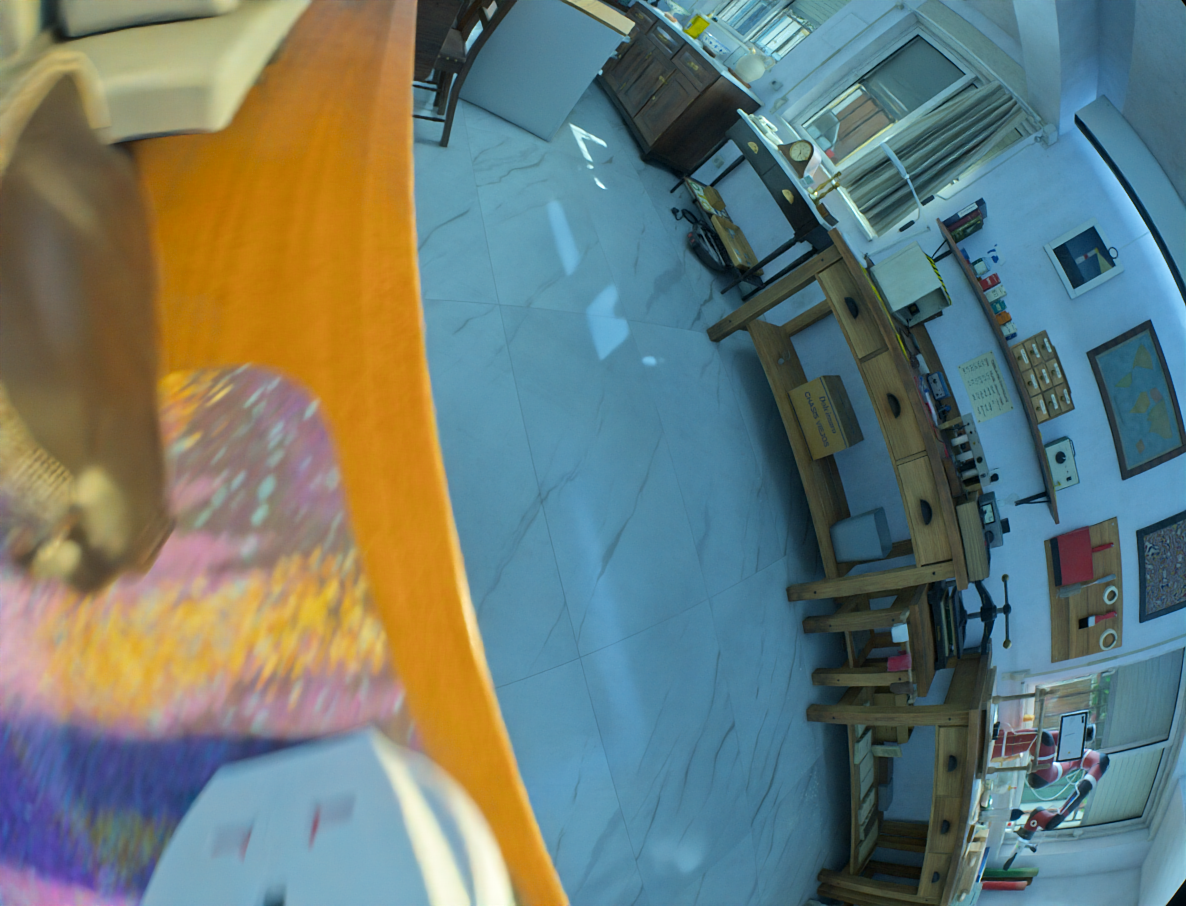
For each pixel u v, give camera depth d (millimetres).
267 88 118
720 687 1352
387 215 132
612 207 2020
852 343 1405
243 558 77
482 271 1413
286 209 111
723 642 1430
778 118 1940
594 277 1719
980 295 1138
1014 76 671
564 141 2064
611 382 1553
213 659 65
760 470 1896
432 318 1247
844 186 1670
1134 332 575
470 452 1174
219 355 89
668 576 1394
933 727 1386
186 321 85
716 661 1382
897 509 1742
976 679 1016
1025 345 1016
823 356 2062
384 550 100
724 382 1968
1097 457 814
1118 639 580
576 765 993
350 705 78
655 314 1854
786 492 1970
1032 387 1011
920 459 1203
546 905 77
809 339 2124
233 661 67
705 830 1093
